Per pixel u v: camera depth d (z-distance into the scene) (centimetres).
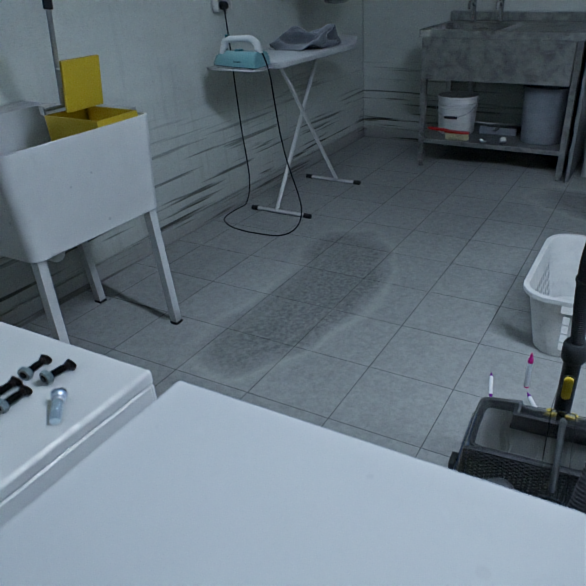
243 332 229.1
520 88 409.6
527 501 52.5
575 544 48.5
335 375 203.6
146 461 58.1
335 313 239.5
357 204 346.4
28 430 62.5
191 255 291.6
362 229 313.9
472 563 47.3
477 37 350.3
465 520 50.9
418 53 429.6
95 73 189.1
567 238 237.5
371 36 439.1
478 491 53.7
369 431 178.8
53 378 68.9
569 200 342.4
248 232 314.7
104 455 59.0
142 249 287.1
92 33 237.6
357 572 46.9
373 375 203.0
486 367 205.1
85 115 202.6
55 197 170.3
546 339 206.7
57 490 55.2
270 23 339.0
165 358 215.3
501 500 52.7
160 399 66.4
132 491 54.8
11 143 204.4
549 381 197.4
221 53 273.2
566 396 138.6
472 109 391.4
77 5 229.0
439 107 400.3
